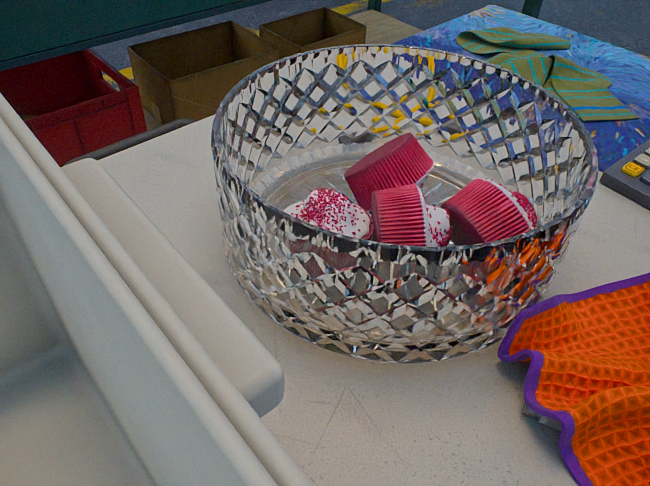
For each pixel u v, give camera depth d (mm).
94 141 1155
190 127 549
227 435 89
